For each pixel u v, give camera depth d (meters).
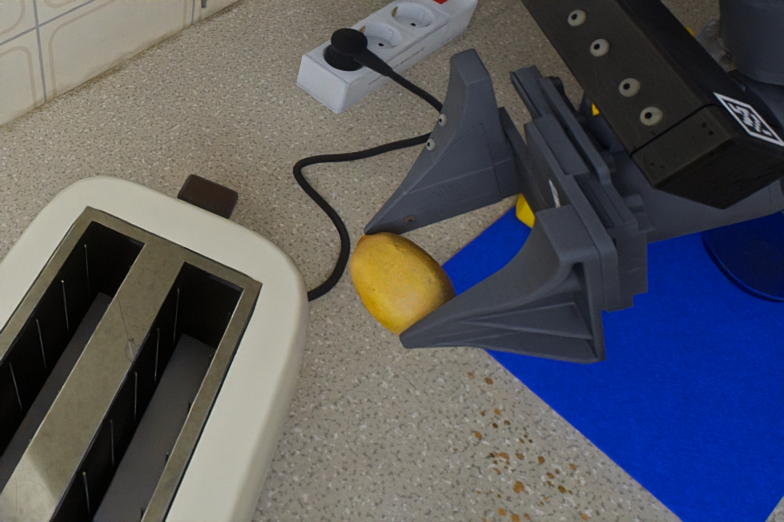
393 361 0.523
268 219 0.617
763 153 0.196
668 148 0.207
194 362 0.405
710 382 0.496
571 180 0.266
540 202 0.326
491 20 0.788
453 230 0.600
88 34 0.715
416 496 0.460
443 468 0.470
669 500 0.447
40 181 0.661
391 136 0.677
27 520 0.293
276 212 0.622
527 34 0.769
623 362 0.510
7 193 0.653
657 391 0.494
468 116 0.327
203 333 0.413
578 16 0.244
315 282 0.572
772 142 0.199
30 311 0.360
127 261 0.406
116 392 0.329
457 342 0.339
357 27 0.729
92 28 0.713
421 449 0.479
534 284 0.277
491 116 0.328
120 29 0.740
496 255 0.576
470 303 0.310
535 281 0.276
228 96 0.726
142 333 0.348
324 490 0.465
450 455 0.476
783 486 0.449
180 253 0.379
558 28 0.252
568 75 0.722
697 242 0.575
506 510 0.451
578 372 0.506
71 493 0.311
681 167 0.203
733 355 0.509
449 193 0.365
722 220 0.278
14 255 0.385
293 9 0.821
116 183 0.417
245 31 0.798
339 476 0.470
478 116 0.327
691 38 0.234
